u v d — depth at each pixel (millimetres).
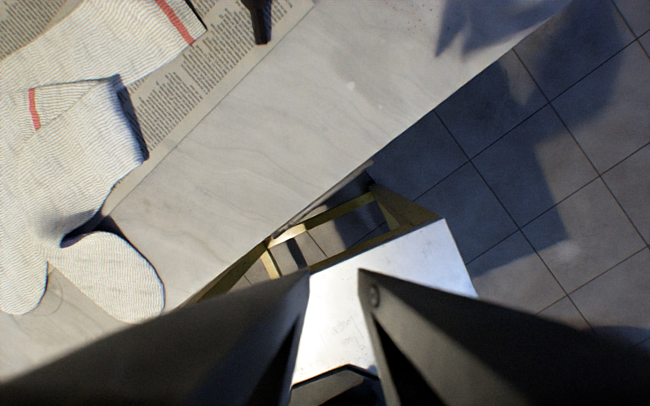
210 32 244
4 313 301
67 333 299
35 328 301
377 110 245
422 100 241
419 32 233
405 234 367
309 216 1181
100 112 244
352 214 1167
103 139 250
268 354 52
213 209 268
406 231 374
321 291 386
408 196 1140
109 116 245
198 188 266
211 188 265
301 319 84
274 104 250
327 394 398
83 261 282
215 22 243
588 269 1131
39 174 267
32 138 260
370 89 242
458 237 1150
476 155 1100
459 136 1093
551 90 1047
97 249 279
